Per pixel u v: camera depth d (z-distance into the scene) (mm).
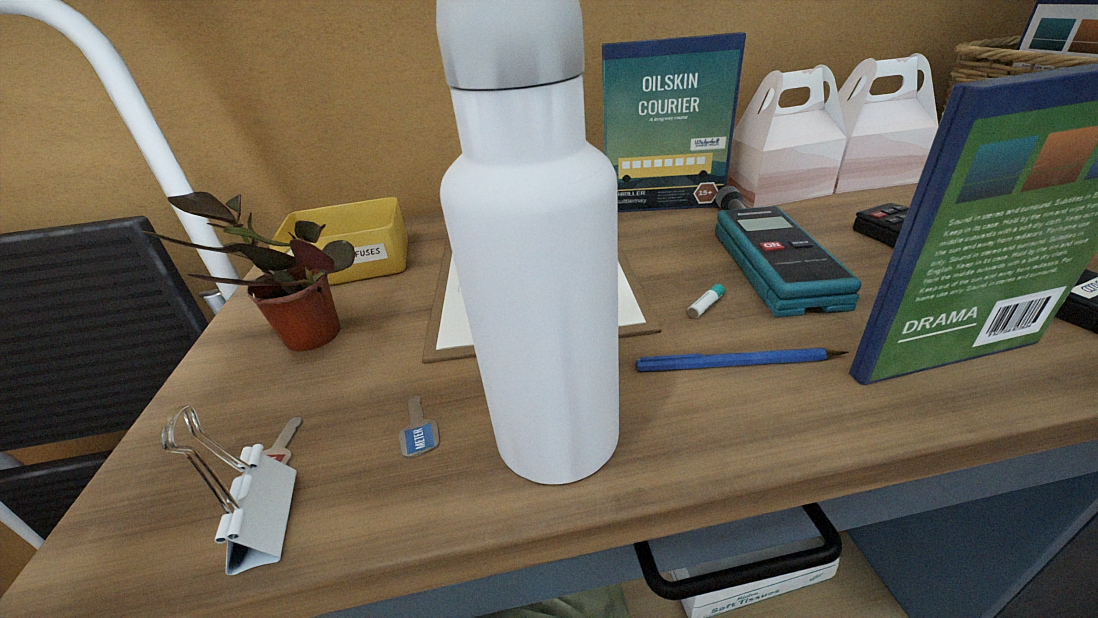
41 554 242
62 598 223
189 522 251
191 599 218
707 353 331
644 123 488
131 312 480
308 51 477
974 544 531
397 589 234
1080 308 321
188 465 283
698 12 522
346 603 232
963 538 544
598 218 177
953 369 301
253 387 338
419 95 517
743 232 421
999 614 597
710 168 512
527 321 190
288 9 456
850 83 519
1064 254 270
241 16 452
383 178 558
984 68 525
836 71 587
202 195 339
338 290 445
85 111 471
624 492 246
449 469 266
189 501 262
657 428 279
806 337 337
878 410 278
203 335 399
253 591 219
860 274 400
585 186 169
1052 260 270
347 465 274
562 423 224
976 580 536
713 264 432
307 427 302
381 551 230
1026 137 217
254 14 453
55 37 436
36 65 445
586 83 541
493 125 159
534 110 156
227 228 297
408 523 241
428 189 575
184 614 214
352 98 507
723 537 326
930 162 224
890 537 659
